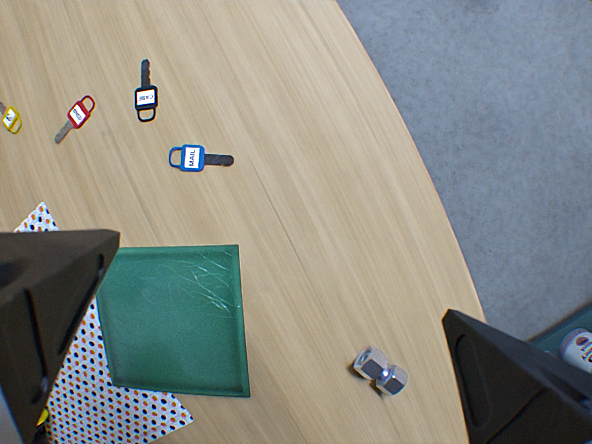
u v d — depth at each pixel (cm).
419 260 32.8
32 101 34.3
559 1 105.9
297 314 34.3
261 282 34.2
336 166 32.5
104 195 34.6
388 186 32.3
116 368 35.7
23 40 33.7
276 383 35.3
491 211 117.8
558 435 5.8
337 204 32.9
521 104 112.5
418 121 116.9
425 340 33.5
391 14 113.3
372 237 32.9
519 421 6.9
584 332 103.5
